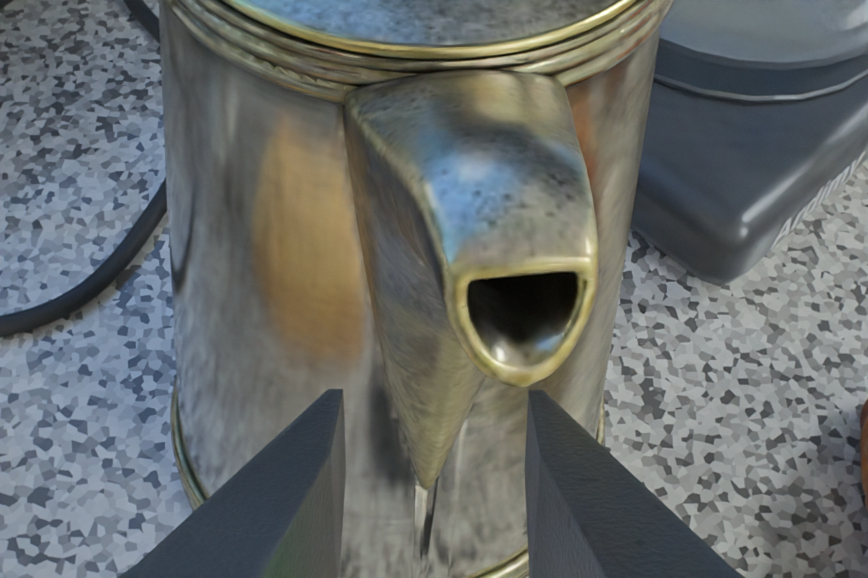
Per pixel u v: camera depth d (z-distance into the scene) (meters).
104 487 0.311
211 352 0.244
